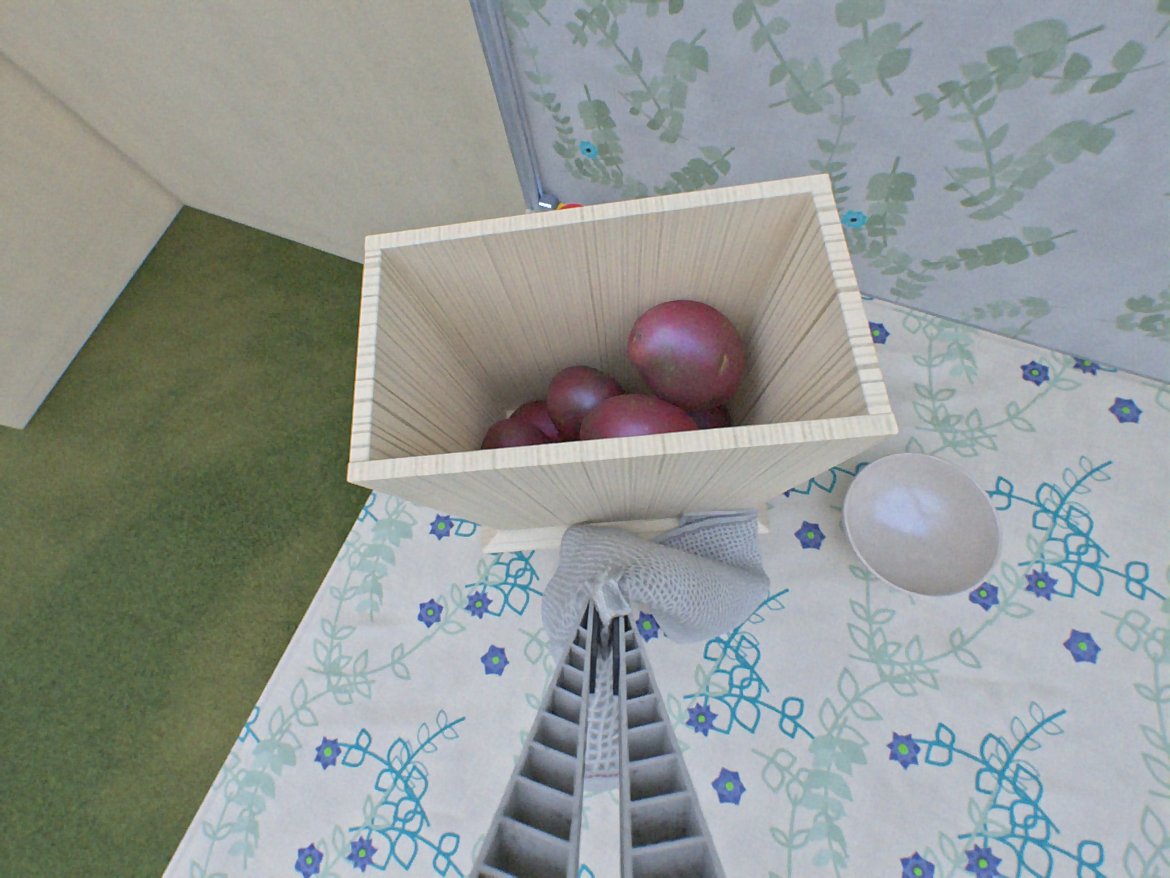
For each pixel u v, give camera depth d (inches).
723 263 12.11
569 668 5.96
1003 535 18.56
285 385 57.58
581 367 15.98
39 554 54.91
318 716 19.51
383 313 10.55
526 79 19.04
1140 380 19.60
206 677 48.84
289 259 62.96
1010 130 13.72
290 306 60.79
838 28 13.24
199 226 66.39
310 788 18.80
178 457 56.44
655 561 9.74
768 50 14.47
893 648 17.91
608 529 15.46
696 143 18.44
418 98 30.82
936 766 16.75
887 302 21.77
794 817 16.80
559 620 9.58
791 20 13.53
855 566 18.84
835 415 9.80
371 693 19.53
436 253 11.05
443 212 42.20
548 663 19.10
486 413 18.29
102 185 58.68
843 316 9.09
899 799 16.61
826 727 17.44
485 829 17.74
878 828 16.45
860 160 16.35
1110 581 17.73
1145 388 19.49
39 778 47.88
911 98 14.03
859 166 16.56
